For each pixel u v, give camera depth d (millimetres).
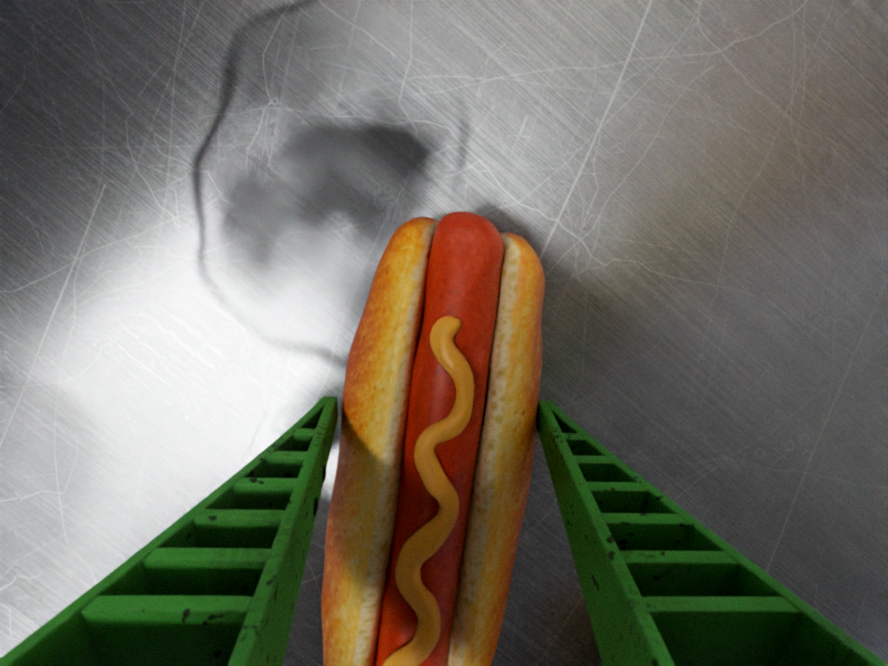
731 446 195
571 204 187
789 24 187
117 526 187
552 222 187
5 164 178
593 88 185
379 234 184
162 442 186
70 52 177
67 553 187
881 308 194
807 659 92
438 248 141
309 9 179
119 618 87
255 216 182
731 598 94
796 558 199
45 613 188
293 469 130
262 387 186
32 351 182
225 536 109
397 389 143
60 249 181
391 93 182
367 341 151
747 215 190
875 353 195
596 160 187
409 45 182
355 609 147
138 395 185
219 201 182
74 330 182
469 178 185
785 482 197
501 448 145
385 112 181
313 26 180
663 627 92
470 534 150
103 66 178
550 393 191
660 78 186
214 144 181
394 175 183
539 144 185
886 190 192
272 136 181
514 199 186
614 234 189
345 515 151
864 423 197
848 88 189
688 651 95
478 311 139
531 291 144
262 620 86
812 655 91
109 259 181
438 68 182
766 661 96
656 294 190
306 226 183
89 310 182
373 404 146
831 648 88
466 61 183
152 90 179
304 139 181
